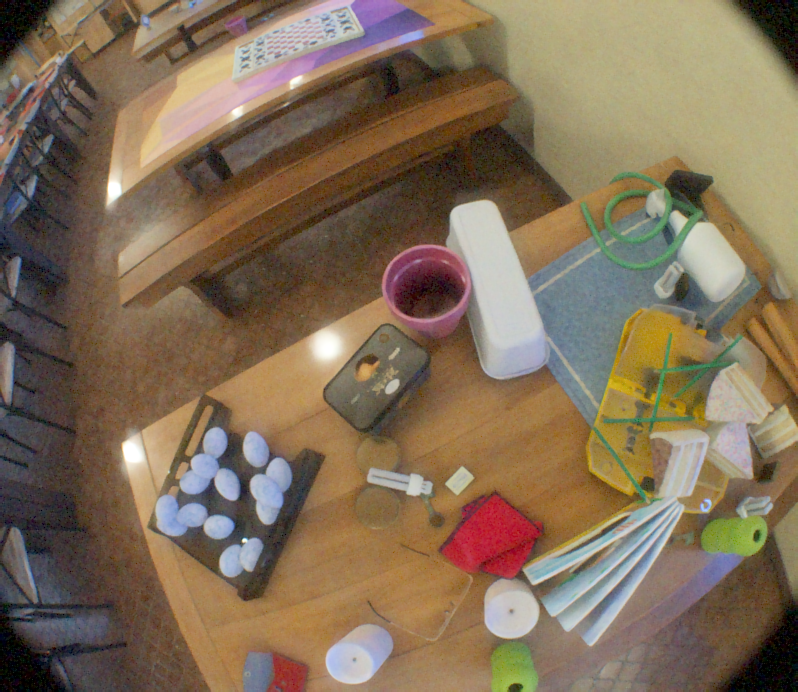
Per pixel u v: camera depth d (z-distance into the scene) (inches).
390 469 27.87
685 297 28.29
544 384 28.53
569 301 30.17
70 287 87.21
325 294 69.49
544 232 32.84
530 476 26.47
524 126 64.51
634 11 27.32
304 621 25.25
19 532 45.17
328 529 27.62
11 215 82.48
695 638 37.89
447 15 49.36
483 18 47.68
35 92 103.96
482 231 28.77
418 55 86.04
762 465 22.28
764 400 19.27
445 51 72.70
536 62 49.45
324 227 74.84
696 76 26.13
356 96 88.73
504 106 56.64
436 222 70.64
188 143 47.93
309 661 23.94
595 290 30.06
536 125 60.76
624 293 29.50
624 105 39.03
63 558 60.34
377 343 28.48
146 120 54.50
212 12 101.48
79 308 83.14
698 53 23.92
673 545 22.29
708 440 20.73
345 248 72.15
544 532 24.35
